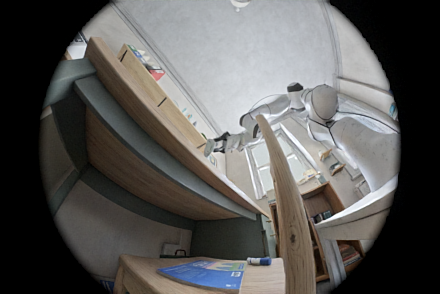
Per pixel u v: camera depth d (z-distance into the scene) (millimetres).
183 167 220
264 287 72
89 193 247
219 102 1943
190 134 1230
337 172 748
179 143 183
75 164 159
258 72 1506
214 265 209
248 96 1835
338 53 782
